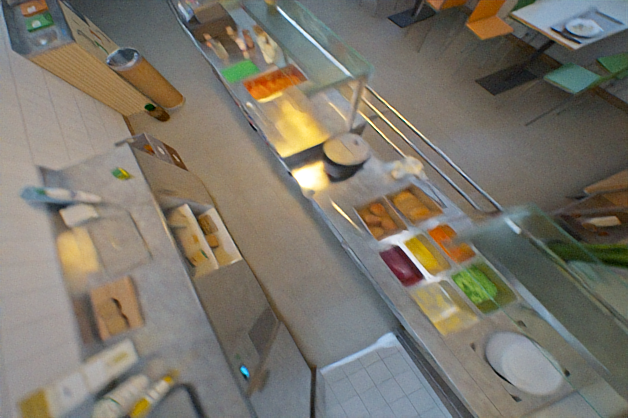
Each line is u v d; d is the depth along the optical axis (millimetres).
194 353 885
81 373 719
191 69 2689
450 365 807
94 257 1055
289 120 1235
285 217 1959
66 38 1656
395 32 2630
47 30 1710
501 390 772
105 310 938
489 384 780
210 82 2590
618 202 1584
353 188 1070
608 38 1829
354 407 1473
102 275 1022
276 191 2051
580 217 1556
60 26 1714
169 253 1032
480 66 2313
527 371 757
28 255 902
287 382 1142
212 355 877
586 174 1878
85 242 1084
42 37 1712
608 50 1869
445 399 981
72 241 1077
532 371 756
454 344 828
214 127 2361
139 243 1057
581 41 1453
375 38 2622
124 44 2952
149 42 2925
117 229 1090
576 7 1567
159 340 911
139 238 1061
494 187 1903
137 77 1992
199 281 1066
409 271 978
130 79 2013
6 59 1472
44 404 615
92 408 783
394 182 1064
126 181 1186
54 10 1796
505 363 764
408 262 984
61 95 1737
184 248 1435
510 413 750
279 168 2131
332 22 2777
